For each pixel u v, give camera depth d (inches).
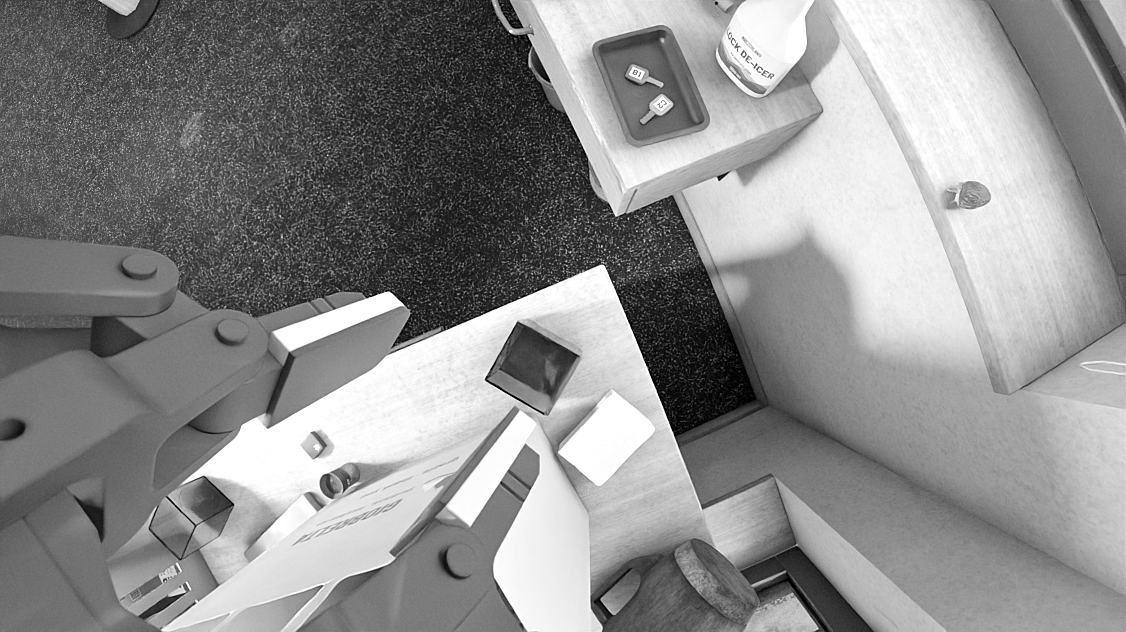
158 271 2.16
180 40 63.03
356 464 20.84
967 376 16.69
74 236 63.38
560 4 21.91
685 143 20.90
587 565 14.82
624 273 53.61
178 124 61.85
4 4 70.39
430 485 14.30
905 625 17.16
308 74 59.55
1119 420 10.17
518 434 3.31
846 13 15.35
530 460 3.36
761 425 44.22
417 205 56.53
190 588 19.46
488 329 20.54
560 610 10.35
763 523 32.93
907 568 17.75
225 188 59.98
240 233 59.22
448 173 56.36
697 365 52.20
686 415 51.99
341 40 59.32
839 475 28.53
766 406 48.47
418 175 56.75
